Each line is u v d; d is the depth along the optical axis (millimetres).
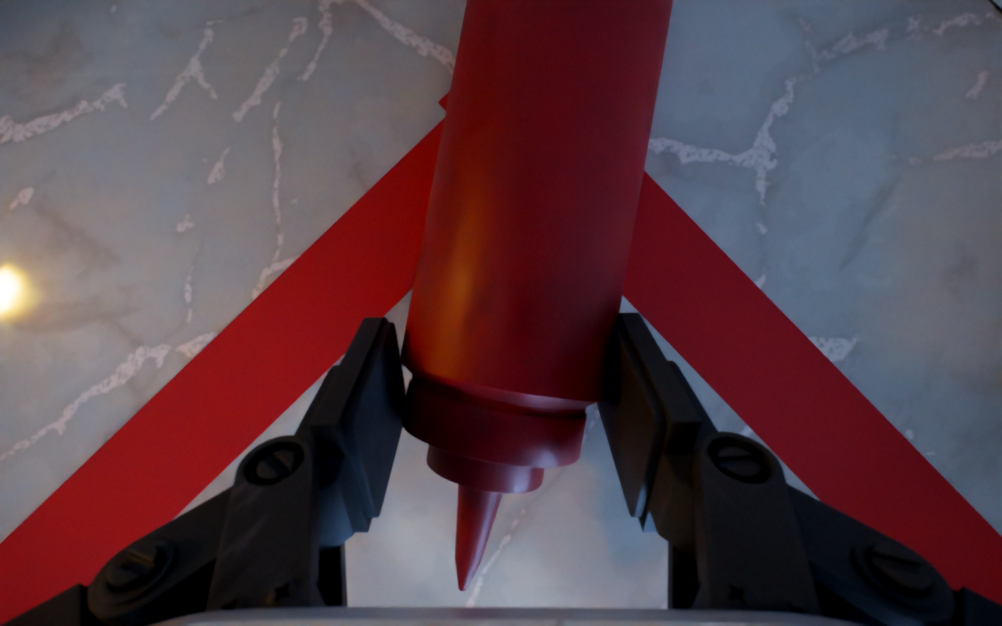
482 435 91
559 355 90
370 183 145
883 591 55
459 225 94
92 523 143
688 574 74
